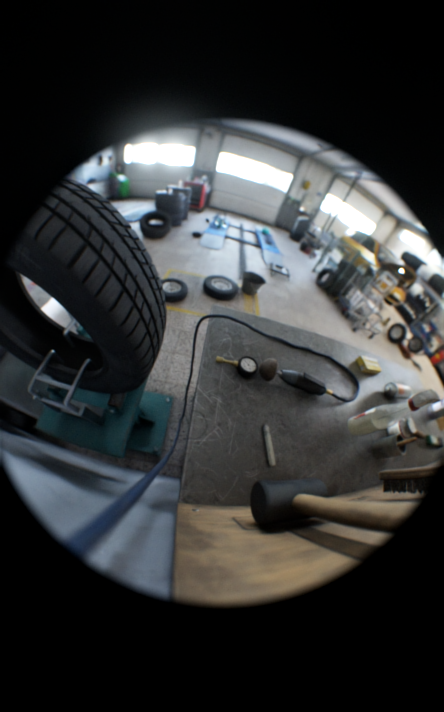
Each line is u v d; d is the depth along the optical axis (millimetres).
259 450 352
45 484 186
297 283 3014
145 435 1043
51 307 601
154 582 73
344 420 449
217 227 3625
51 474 253
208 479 298
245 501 287
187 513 203
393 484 172
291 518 158
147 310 260
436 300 3492
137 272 225
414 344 2961
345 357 624
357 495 276
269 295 2435
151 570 88
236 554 99
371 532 97
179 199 2920
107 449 455
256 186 5030
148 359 311
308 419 424
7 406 802
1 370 378
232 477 309
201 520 180
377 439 436
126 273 209
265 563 83
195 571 71
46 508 118
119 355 265
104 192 4350
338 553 80
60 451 643
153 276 277
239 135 3429
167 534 170
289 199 5255
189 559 85
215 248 2987
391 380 643
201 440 338
